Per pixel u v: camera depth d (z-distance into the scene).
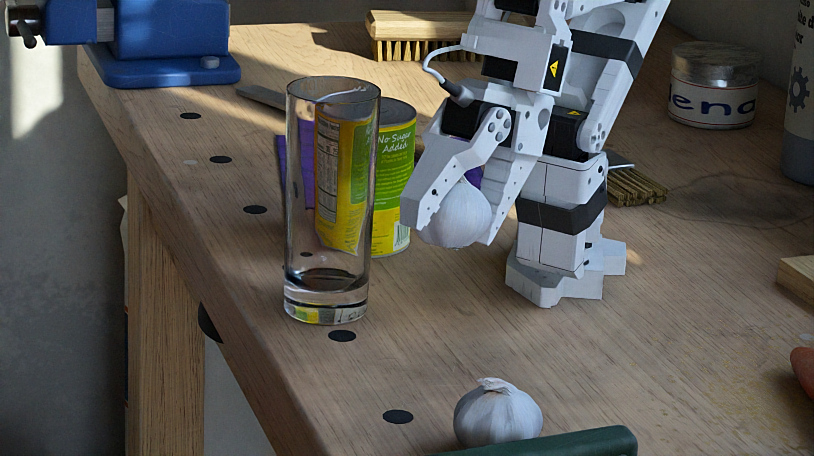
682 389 1.174
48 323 2.650
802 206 1.507
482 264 1.355
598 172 1.248
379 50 1.839
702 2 1.981
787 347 1.243
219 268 1.324
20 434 2.697
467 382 1.168
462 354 1.207
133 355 1.967
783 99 1.790
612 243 1.365
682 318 1.280
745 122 1.694
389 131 1.324
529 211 1.259
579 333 1.248
